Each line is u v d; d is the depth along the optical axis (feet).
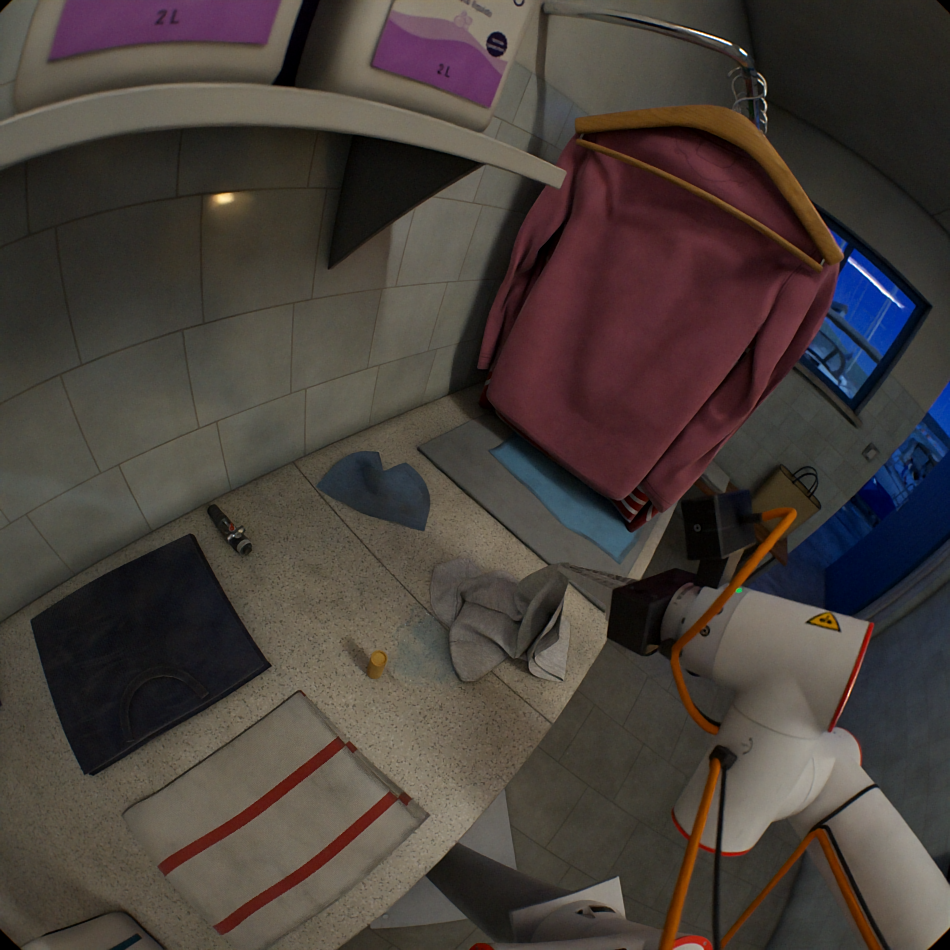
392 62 0.475
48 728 0.678
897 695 3.575
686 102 2.320
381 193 1.105
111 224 0.653
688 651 0.796
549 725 1.511
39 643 0.849
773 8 1.085
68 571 1.122
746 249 1.290
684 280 1.584
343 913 0.721
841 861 0.268
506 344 2.325
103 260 0.703
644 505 2.440
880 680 4.287
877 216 3.051
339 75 0.457
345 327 1.763
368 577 1.779
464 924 2.148
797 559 8.482
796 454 5.749
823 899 1.532
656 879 2.719
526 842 3.004
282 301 1.385
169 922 0.395
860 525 12.586
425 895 2.320
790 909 1.860
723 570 0.808
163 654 1.124
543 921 0.918
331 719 1.277
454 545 2.068
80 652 0.929
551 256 1.984
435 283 2.030
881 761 2.883
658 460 2.040
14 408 0.655
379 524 2.009
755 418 6.082
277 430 1.851
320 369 1.821
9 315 0.507
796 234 1.098
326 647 1.480
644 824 3.314
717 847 0.376
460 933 2.054
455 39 0.491
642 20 0.769
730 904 2.282
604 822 3.298
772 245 1.200
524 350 2.263
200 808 0.819
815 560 8.828
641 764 3.942
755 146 0.981
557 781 3.617
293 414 1.873
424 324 2.217
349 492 2.065
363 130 0.475
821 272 1.100
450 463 2.454
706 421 1.809
